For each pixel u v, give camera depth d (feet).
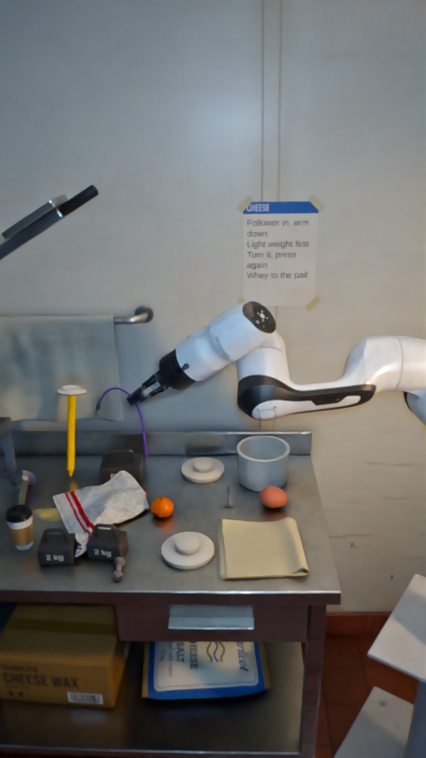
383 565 6.973
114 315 5.707
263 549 4.850
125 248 5.627
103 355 5.780
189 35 4.915
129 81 5.066
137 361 6.065
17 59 5.016
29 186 5.428
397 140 5.188
